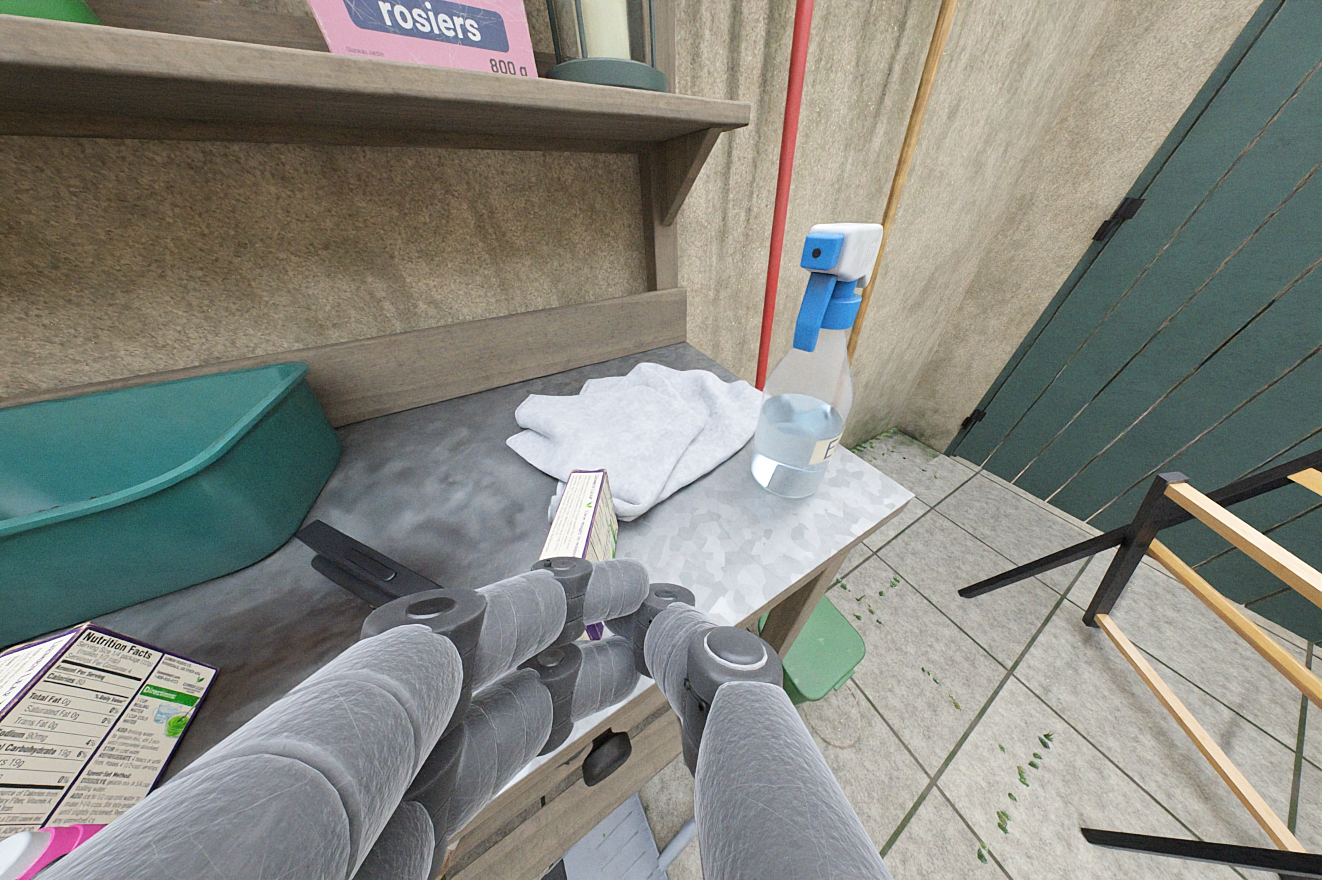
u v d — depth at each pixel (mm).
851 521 266
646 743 599
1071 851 616
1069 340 1063
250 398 312
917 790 682
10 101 196
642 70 271
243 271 340
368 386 383
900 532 1191
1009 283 1157
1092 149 924
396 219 377
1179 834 629
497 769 76
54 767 128
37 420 261
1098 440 1073
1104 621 864
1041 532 1179
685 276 608
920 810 660
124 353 329
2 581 178
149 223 298
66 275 291
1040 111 894
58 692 134
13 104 202
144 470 301
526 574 96
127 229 294
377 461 338
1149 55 810
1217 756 657
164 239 306
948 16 507
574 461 296
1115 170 901
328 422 332
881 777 698
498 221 425
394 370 388
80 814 130
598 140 384
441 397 431
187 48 165
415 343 384
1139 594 996
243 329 362
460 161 378
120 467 294
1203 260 822
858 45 542
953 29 617
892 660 869
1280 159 710
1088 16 788
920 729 758
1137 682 821
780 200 520
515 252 452
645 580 118
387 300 411
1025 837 630
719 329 721
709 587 224
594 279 526
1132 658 797
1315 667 839
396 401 406
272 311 366
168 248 310
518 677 93
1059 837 629
